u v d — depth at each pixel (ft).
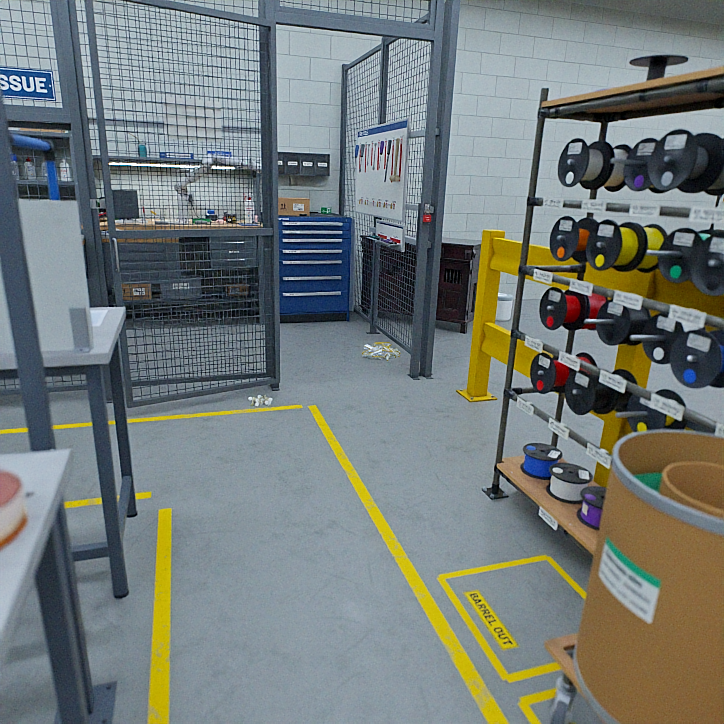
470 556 6.901
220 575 6.421
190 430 10.045
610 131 21.536
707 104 5.584
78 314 5.040
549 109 6.494
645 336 5.711
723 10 21.651
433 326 12.844
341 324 17.817
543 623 5.880
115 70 16.221
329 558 6.775
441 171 11.761
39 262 4.834
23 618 5.708
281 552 6.853
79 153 9.737
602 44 20.352
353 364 13.972
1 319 4.884
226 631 5.634
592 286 5.982
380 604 6.066
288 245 16.912
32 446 3.883
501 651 5.508
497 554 6.956
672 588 3.437
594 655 4.074
